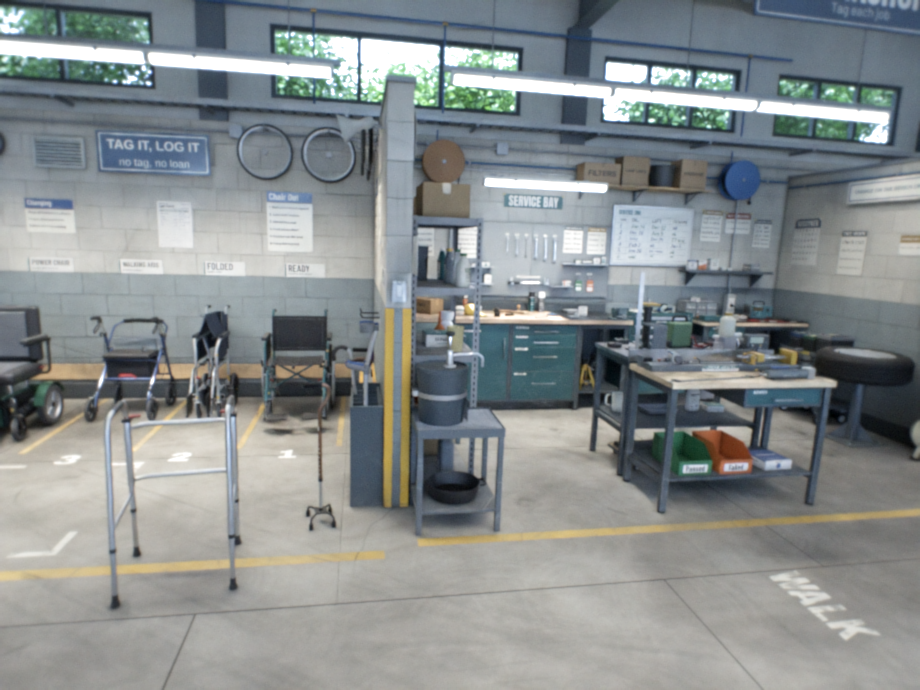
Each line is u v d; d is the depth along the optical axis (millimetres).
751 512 3580
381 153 3960
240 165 5373
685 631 2433
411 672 2148
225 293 5558
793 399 3509
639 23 5851
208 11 5098
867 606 2645
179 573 2723
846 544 3216
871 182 5268
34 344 4487
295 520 3281
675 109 14181
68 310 5342
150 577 2682
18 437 4305
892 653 2332
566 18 5717
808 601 2670
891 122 6601
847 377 4747
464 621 2452
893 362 4614
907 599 2708
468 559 2938
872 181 5257
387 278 3236
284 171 5367
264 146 5379
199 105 5070
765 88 6211
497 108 14819
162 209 5322
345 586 2671
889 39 6358
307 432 4784
